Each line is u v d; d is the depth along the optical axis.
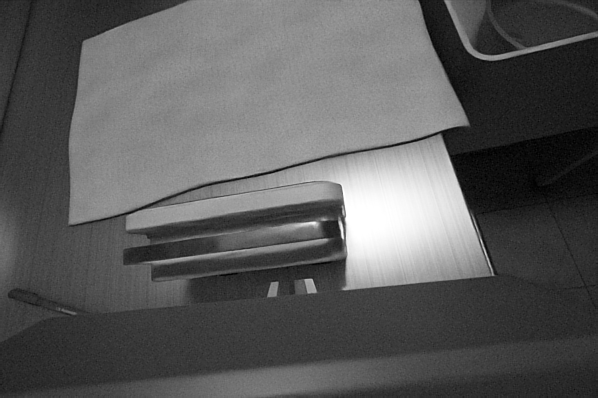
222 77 0.406
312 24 0.404
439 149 0.319
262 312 0.050
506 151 1.185
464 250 0.283
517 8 0.748
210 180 0.357
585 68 0.429
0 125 0.465
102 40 0.479
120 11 0.502
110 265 0.353
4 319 0.358
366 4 0.396
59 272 0.364
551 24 0.717
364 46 0.376
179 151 0.381
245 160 0.356
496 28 0.608
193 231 0.231
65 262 0.366
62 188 0.405
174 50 0.441
